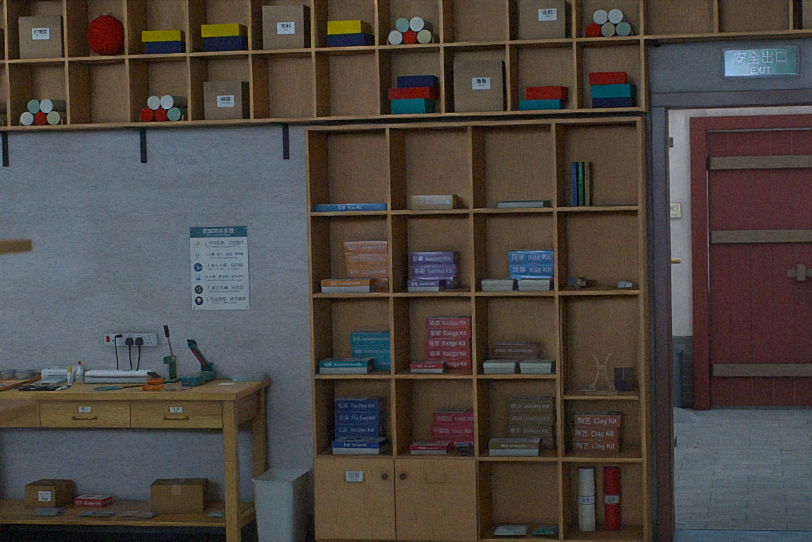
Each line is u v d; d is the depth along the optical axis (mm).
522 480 8690
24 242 3025
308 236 8434
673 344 13393
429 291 8408
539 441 8387
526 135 8593
